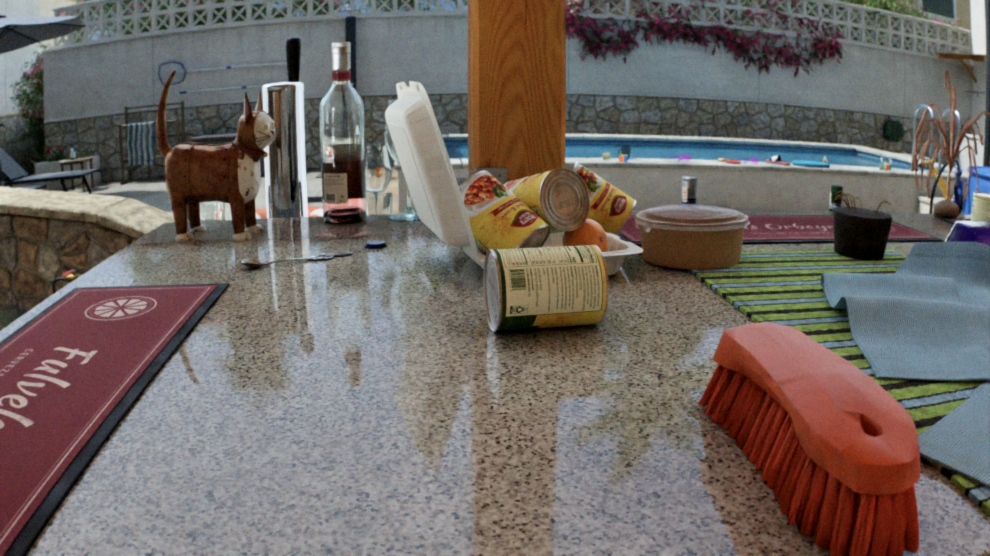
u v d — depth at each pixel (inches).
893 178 255.68
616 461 17.31
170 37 360.92
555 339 25.81
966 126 50.14
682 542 13.84
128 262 37.00
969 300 28.38
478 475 16.78
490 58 40.82
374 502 15.53
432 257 37.62
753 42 387.57
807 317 27.21
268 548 13.57
